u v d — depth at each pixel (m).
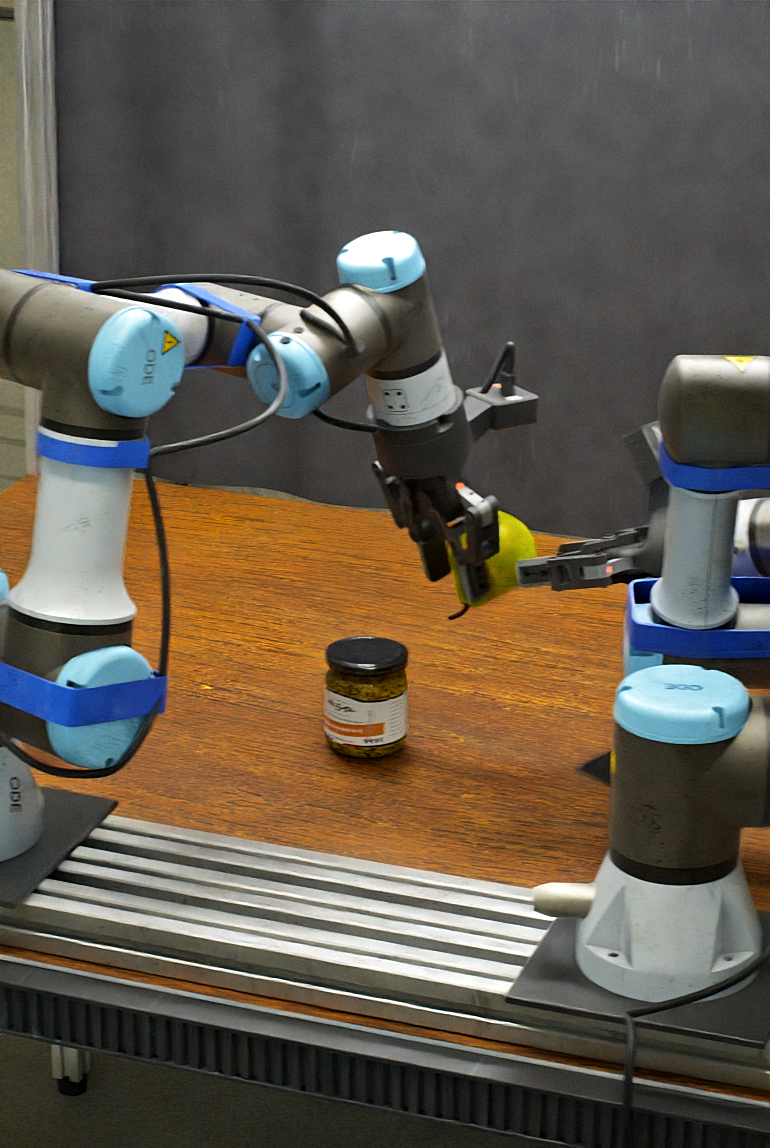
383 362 2.242
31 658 2.051
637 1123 1.975
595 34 2.754
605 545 2.280
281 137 2.911
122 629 2.064
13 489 3.047
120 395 1.998
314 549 2.899
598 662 2.649
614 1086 1.990
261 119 2.912
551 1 2.759
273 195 2.937
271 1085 2.063
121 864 2.192
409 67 2.831
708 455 2.024
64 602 2.043
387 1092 2.035
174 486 3.060
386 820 2.353
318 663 2.641
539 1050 2.027
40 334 2.026
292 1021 2.066
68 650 2.045
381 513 2.993
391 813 2.365
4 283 2.071
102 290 2.086
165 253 2.988
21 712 2.063
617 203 2.803
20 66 2.925
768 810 1.968
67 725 2.035
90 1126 3.282
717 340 2.825
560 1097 1.986
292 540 2.921
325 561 2.870
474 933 2.108
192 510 2.995
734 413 2.006
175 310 2.196
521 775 2.432
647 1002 1.998
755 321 2.800
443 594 2.795
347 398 2.969
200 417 3.038
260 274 2.972
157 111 2.938
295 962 2.071
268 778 2.422
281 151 2.916
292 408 2.173
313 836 2.326
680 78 2.746
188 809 2.367
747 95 2.730
